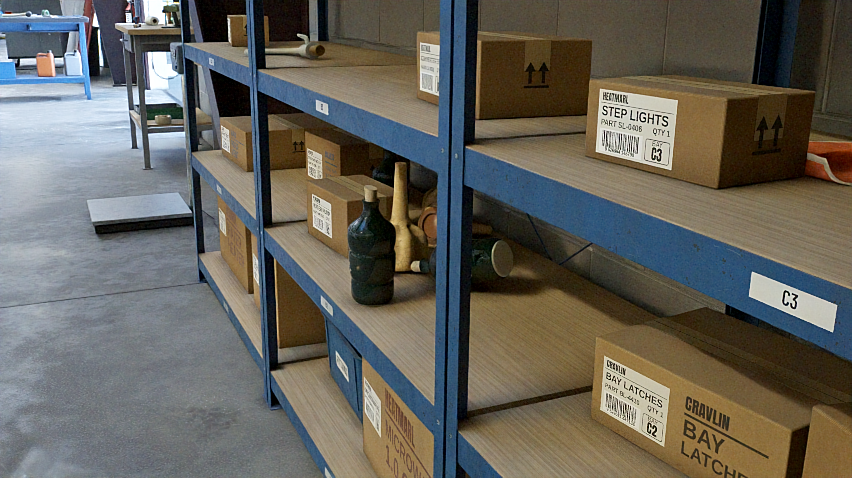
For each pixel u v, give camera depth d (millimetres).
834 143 1202
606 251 1983
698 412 1135
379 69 2295
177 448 2291
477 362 1522
